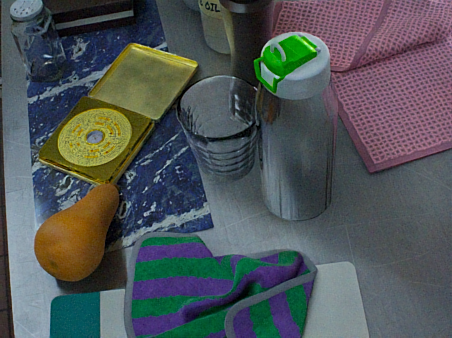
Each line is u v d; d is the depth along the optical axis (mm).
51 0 910
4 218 1897
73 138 797
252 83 761
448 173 744
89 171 765
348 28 881
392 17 883
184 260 689
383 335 642
